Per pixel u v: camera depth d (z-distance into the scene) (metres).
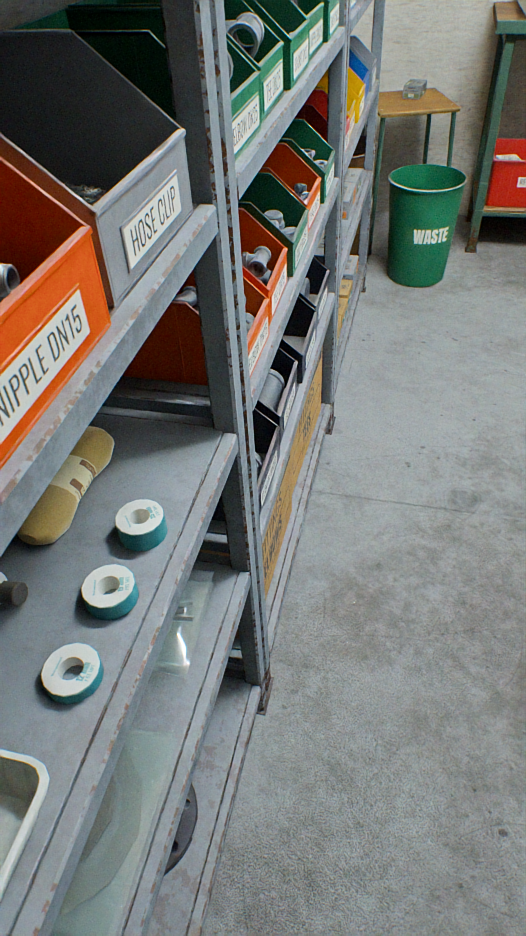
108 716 0.565
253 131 0.773
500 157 2.899
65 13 0.769
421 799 1.249
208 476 0.785
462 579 1.627
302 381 1.424
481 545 1.704
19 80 0.576
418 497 1.843
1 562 0.700
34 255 0.444
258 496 1.102
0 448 0.358
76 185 0.632
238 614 0.997
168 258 0.552
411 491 1.861
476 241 2.939
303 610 1.579
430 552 1.694
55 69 0.562
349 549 1.713
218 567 1.059
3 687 0.590
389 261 2.766
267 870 1.171
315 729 1.359
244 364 0.834
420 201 2.479
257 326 0.931
